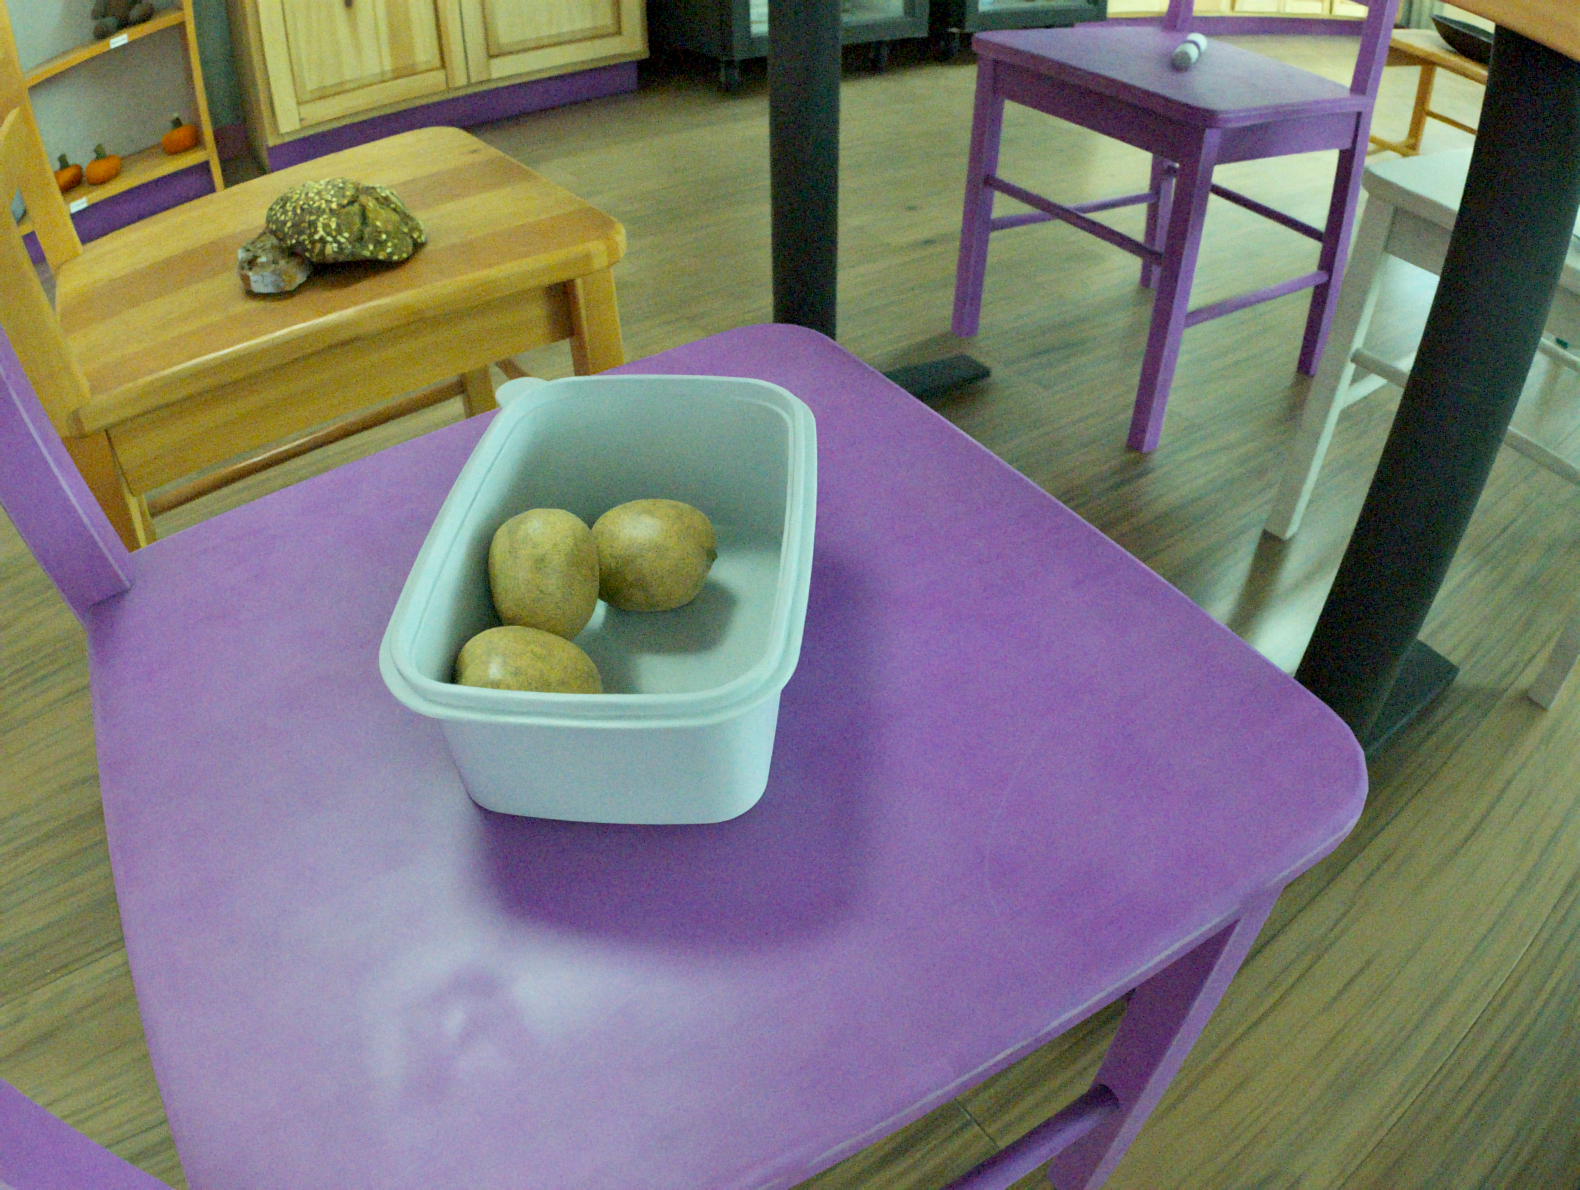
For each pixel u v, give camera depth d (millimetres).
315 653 386
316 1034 269
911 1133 683
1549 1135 631
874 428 509
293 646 389
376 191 669
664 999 284
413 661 298
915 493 468
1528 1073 678
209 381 587
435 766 346
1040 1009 283
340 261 642
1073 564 432
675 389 412
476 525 360
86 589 401
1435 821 879
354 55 2135
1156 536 1196
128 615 401
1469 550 1191
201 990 275
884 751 355
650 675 380
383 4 2101
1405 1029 724
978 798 340
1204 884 313
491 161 842
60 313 656
